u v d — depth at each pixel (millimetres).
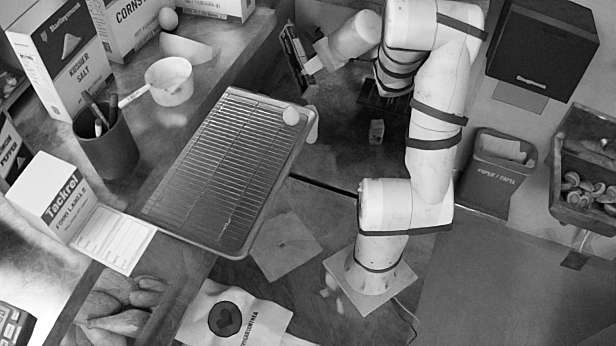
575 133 1564
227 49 820
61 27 598
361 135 1565
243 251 895
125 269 549
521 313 2061
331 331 1151
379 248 993
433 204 885
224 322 1145
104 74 746
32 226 583
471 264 2234
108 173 621
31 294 519
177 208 954
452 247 2294
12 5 547
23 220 588
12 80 2689
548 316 2043
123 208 607
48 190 521
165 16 820
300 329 1154
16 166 580
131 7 751
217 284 1208
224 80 787
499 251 2278
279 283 1233
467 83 769
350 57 1144
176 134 691
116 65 797
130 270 549
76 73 670
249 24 870
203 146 1060
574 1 1197
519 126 1711
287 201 1396
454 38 729
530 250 2278
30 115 681
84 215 590
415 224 899
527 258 2249
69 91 666
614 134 1434
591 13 1168
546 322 2024
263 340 1142
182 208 955
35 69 602
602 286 2128
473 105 1731
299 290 1221
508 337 1988
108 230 582
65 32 611
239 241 910
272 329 1131
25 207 505
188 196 974
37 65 591
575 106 1473
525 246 2294
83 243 568
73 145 676
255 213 951
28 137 688
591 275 2173
